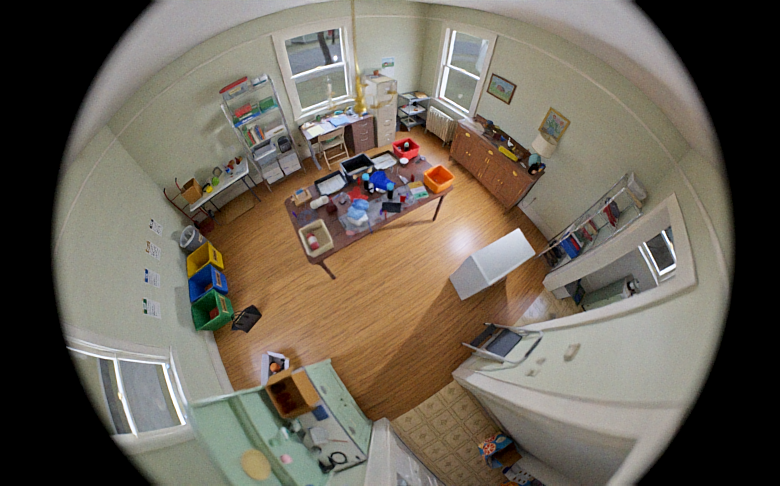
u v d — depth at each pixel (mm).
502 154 2402
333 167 3365
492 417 1626
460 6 1469
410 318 2277
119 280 698
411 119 3913
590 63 856
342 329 2190
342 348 2088
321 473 793
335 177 2224
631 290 1462
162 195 1795
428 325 2241
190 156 1894
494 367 1450
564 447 514
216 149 2171
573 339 894
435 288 2449
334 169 3341
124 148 830
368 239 2731
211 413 510
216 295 1917
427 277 2512
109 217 651
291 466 660
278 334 2099
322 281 2444
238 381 1734
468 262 1923
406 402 1819
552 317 2239
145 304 992
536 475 726
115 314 523
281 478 492
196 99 1373
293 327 2158
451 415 1729
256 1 442
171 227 1913
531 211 2910
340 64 2348
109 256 609
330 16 1520
